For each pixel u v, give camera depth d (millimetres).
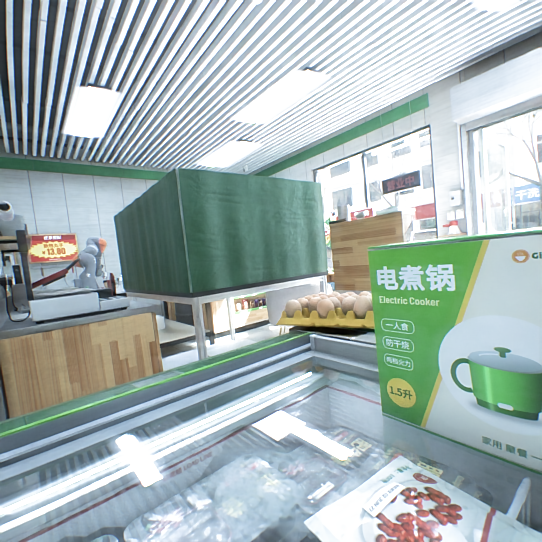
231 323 3156
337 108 3979
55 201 4588
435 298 320
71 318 1336
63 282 4640
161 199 1629
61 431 415
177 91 3257
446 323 315
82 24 2744
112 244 5076
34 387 1220
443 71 3345
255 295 4748
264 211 1758
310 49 2833
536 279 253
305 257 1965
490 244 275
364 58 2965
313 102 3763
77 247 4740
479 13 2546
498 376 284
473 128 3304
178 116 3761
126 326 1441
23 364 1199
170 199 1514
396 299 356
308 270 1982
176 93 3280
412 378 353
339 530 223
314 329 748
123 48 3100
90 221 4877
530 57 2693
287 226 1858
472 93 3064
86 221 4842
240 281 1650
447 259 305
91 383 1346
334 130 4672
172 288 1661
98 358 1365
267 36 2541
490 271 278
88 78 2883
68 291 1406
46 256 4491
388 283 361
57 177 4607
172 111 3629
